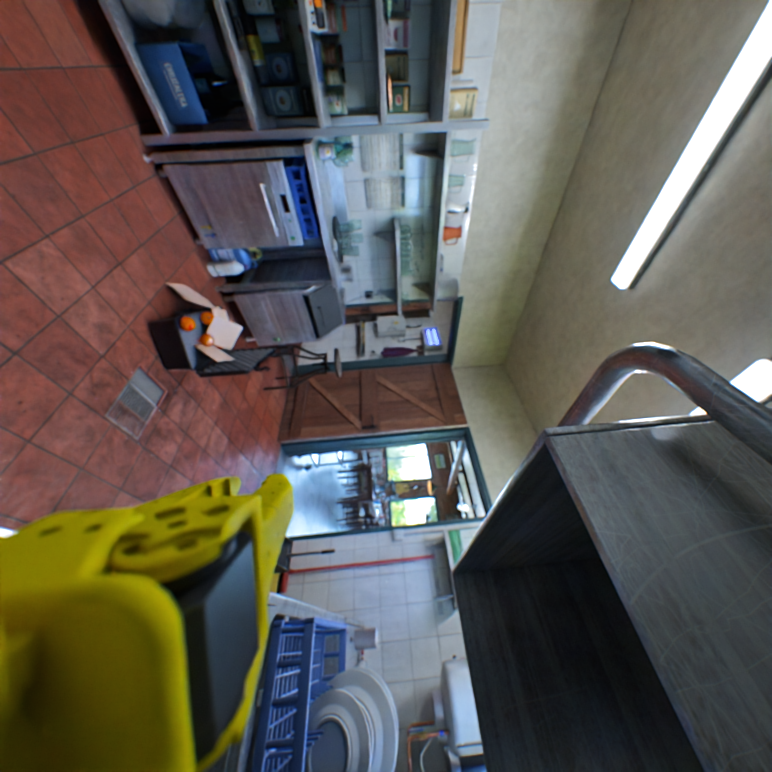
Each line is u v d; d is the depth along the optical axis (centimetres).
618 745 53.2
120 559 5.1
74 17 122.7
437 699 164.0
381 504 878.5
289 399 338.5
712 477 20.2
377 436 317.8
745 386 121.5
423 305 452.1
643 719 55.2
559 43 176.0
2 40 97.2
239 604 6.3
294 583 230.1
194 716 5.1
